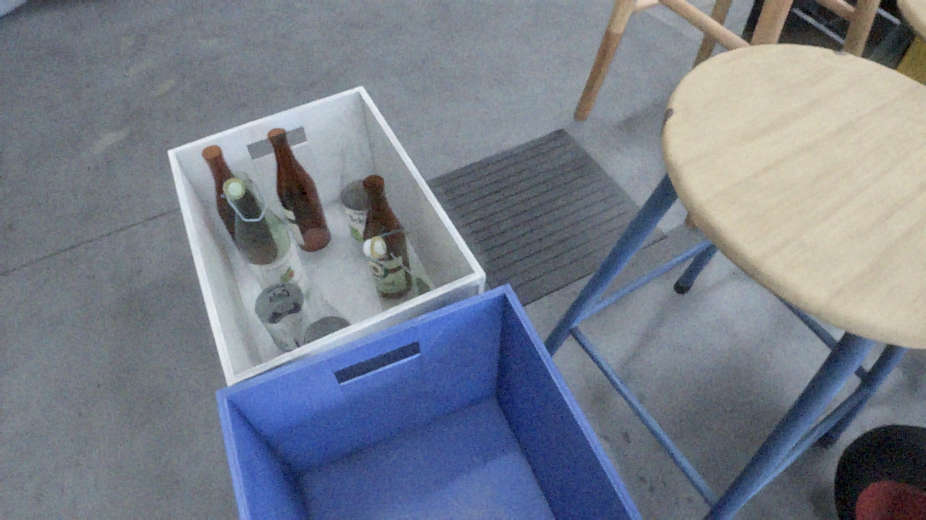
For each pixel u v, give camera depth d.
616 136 1.092
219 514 0.686
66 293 0.889
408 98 1.171
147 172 1.055
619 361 0.806
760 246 0.332
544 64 1.236
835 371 0.360
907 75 0.849
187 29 1.364
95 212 0.996
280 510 0.540
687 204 0.364
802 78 0.434
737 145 0.385
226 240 0.924
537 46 1.279
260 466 0.527
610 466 0.453
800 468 0.707
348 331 0.589
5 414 0.761
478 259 0.912
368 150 0.927
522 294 0.870
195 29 1.362
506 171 1.031
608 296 0.663
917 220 0.343
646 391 0.778
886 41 0.586
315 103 0.817
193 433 0.749
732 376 0.788
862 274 0.318
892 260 0.324
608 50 0.977
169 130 1.128
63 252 0.941
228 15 1.396
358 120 0.872
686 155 0.379
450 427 0.739
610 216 0.961
